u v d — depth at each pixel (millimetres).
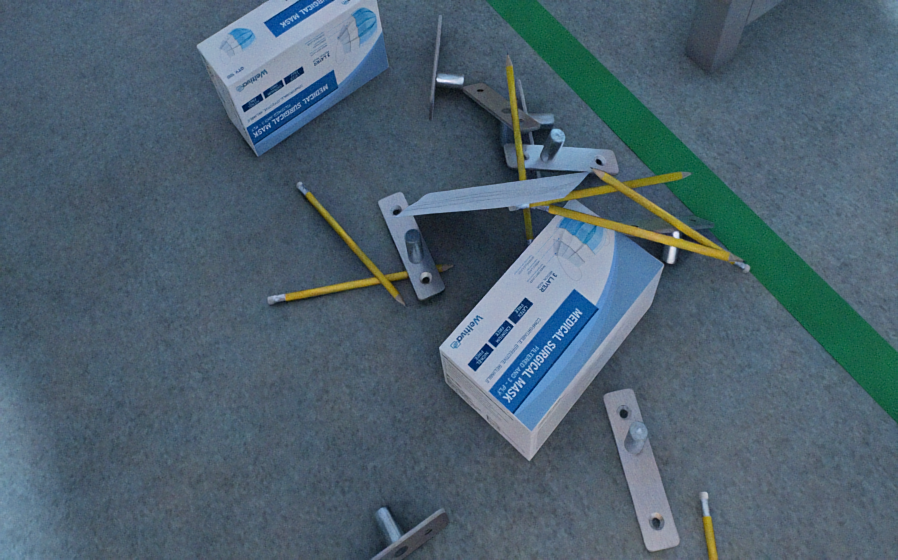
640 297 621
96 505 640
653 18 851
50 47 913
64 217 788
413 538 583
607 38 842
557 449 629
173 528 625
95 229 777
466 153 783
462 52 851
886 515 583
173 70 876
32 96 876
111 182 805
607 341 611
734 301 678
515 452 630
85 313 730
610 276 622
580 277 624
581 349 595
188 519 627
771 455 611
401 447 641
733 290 683
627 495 606
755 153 752
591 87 809
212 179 795
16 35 928
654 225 665
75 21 931
